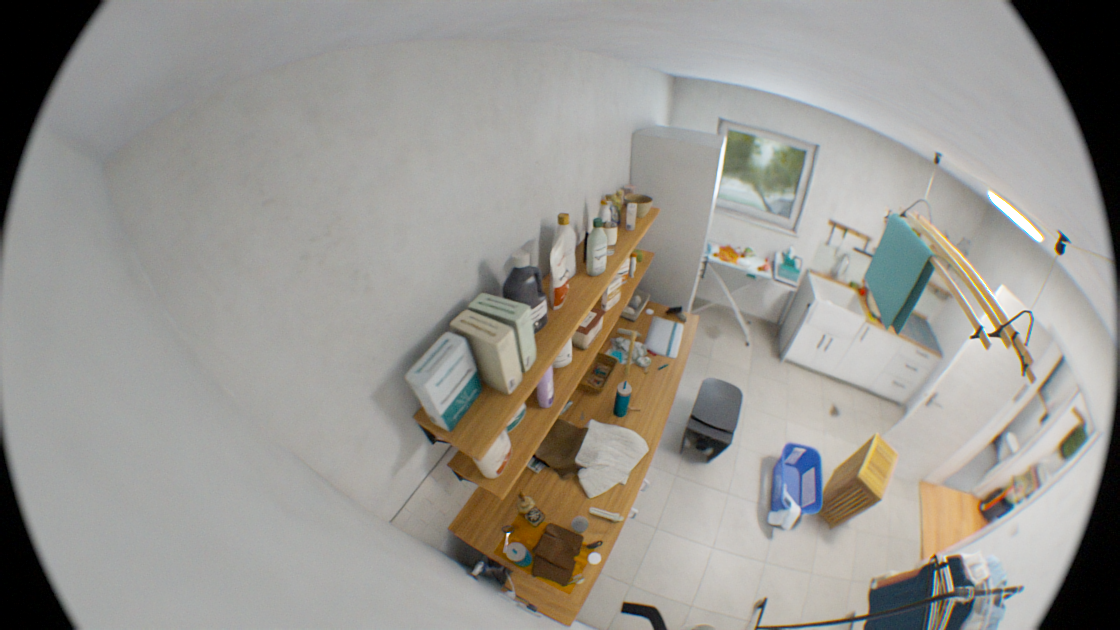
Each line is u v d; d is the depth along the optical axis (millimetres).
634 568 1757
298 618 91
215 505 110
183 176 204
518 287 918
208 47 86
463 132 679
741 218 2796
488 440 792
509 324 830
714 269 3063
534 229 1129
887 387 2259
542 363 976
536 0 306
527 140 908
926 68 108
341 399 613
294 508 255
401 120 520
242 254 343
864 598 1120
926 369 1846
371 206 548
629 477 1394
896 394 2215
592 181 1433
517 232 1042
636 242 1516
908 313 858
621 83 1353
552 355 998
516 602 853
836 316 2269
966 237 1275
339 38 268
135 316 124
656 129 1889
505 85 724
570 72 951
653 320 2141
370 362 668
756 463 2206
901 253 890
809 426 2365
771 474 2112
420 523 999
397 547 551
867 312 2148
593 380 1812
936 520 1245
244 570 87
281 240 402
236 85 212
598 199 1565
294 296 458
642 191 1923
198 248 267
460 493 1210
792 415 2479
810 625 803
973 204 1056
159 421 100
